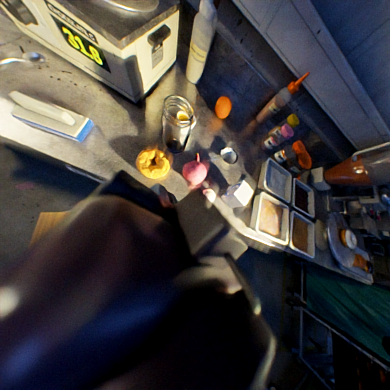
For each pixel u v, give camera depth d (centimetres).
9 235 70.2
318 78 39.7
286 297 152.4
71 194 85.8
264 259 150.4
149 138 31.2
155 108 33.9
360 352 96.2
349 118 46.5
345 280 115.9
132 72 24.7
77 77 27.0
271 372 121.7
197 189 5.7
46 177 82.2
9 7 18.5
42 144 22.1
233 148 44.3
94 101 27.4
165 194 9.1
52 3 17.8
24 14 19.3
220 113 40.5
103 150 26.1
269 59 42.1
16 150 78.9
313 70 38.4
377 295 98.2
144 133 30.9
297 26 32.2
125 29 20.2
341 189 81.4
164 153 29.4
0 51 22.4
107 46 20.5
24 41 24.3
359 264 63.2
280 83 47.0
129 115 30.2
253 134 51.8
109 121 27.9
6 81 21.8
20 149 79.8
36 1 18.2
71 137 23.1
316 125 56.3
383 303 94.5
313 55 35.7
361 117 45.0
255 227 35.4
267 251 155.6
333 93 41.7
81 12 17.6
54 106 22.5
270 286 145.2
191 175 27.7
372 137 49.7
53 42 23.0
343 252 47.0
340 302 113.0
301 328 129.9
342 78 37.8
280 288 151.4
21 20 19.6
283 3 30.0
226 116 42.5
